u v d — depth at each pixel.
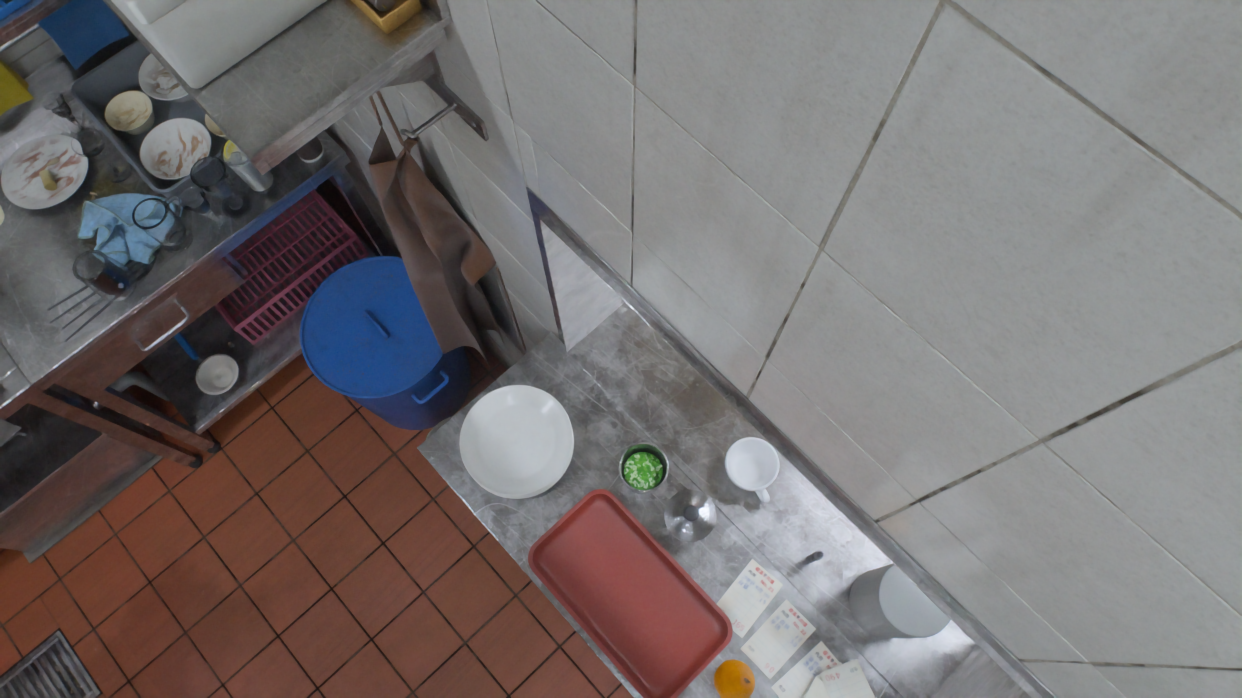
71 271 1.930
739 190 0.649
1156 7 0.305
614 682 2.399
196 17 0.786
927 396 0.642
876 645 1.432
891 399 0.694
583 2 0.636
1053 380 0.506
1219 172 0.330
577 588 1.474
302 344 2.233
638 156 0.753
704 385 1.595
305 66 0.855
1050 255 0.435
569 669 2.413
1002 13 0.357
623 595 1.468
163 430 2.359
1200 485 0.468
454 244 1.625
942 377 0.605
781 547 1.490
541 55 0.766
